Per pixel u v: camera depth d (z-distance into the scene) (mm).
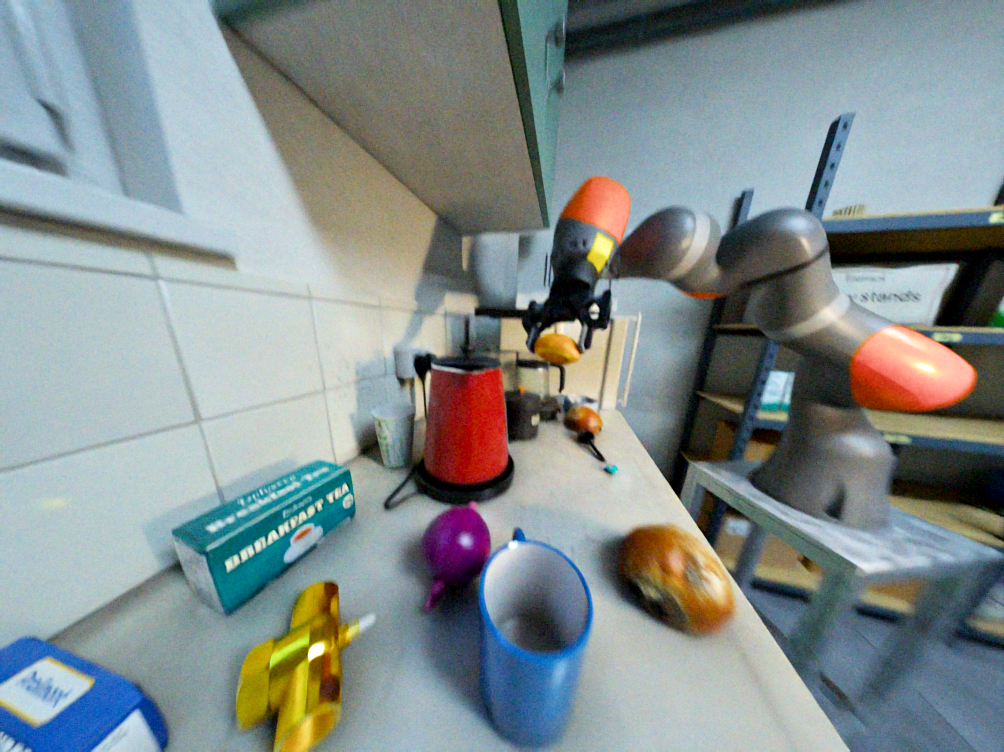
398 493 395
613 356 840
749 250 500
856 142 1018
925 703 811
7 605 185
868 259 1069
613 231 412
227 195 282
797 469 632
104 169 252
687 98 1119
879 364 495
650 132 1180
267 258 326
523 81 319
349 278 450
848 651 939
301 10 252
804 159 1068
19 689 144
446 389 358
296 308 362
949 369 457
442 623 225
